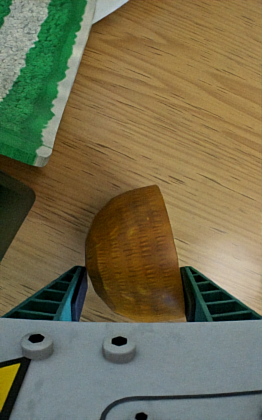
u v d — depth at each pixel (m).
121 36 0.184
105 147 0.179
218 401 0.050
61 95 0.140
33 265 0.174
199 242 0.174
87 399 0.051
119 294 0.124
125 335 0.064
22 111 0.125
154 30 0.184
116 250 0.123
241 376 0.055
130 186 0.177
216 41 0.183
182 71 0.182
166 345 0.065
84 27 0.153
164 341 0.066
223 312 0.115
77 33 0.152
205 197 0.176
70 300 0.124
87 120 0.180
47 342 0.061
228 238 0.174
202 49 0.183
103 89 0.181
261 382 0.053
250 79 0.181
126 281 0.121
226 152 0.177
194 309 0.123
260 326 0.070
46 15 0.154
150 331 0.070
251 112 0.179
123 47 0.183
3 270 0.174
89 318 0.171
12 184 0.139
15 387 0.053
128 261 0.120
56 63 0.147
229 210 0.175
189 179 0.177
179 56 0.182
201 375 0.056
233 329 0.069
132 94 0.181
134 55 0.183
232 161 0.177
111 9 0.160
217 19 0.184
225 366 0.058
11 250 0.175
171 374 0.057
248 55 0.182
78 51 0.150
